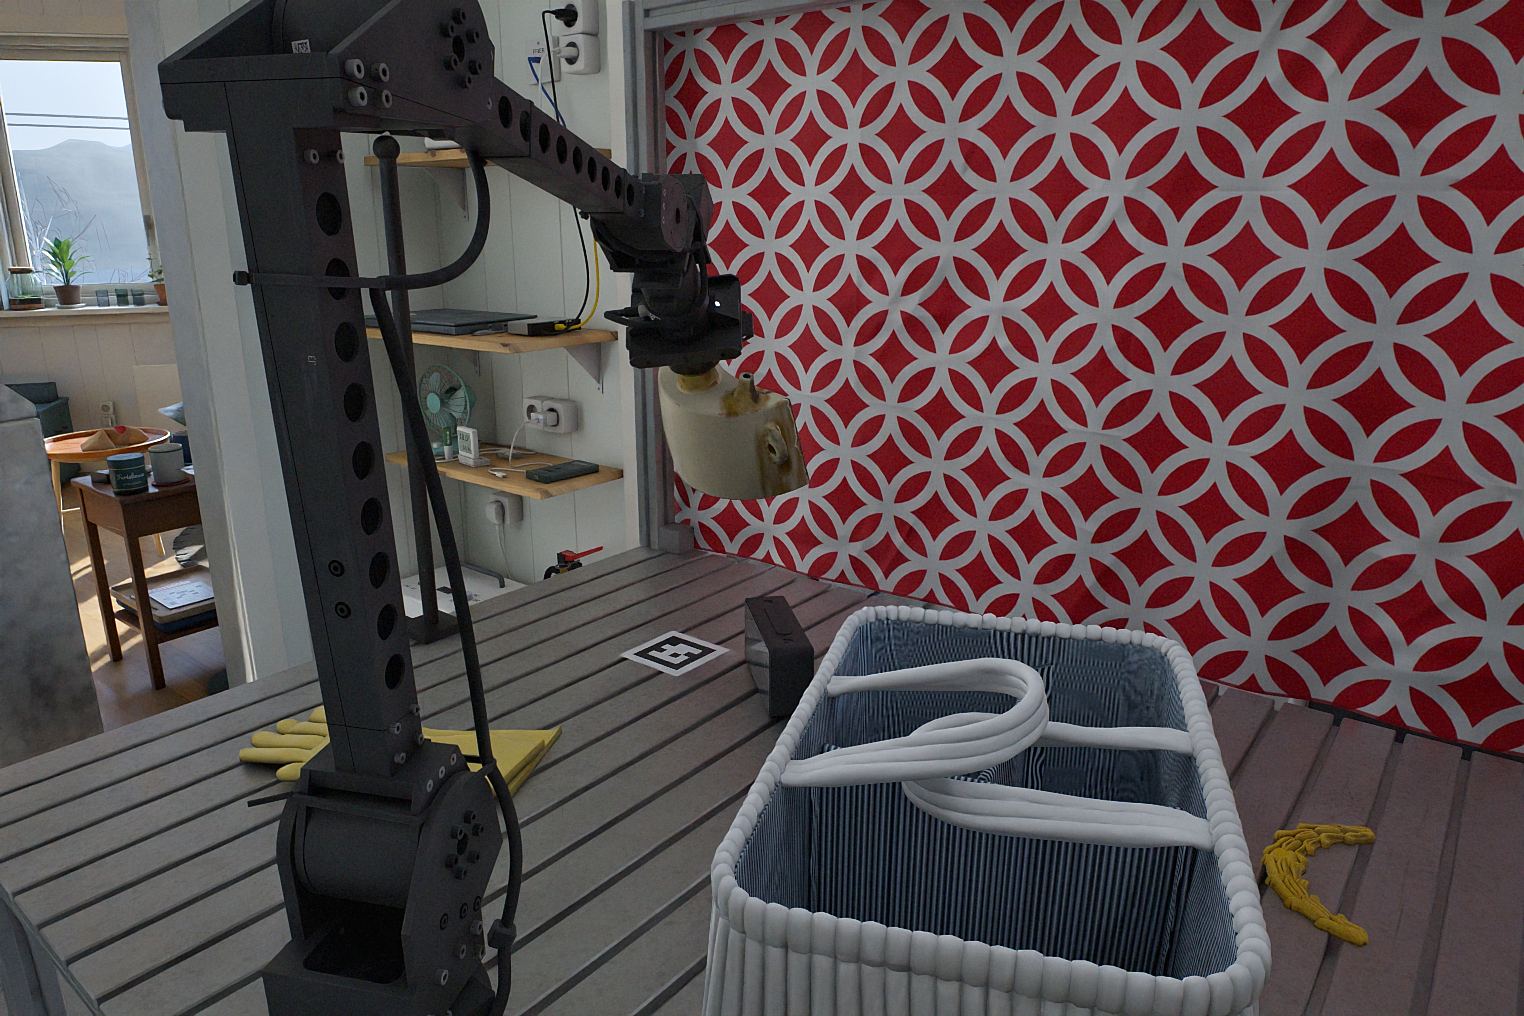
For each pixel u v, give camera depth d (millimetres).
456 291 2247
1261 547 1001
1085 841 521
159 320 5007
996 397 1160
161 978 638
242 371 1923
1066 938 602
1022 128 1069
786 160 1264
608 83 1833
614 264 885
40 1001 910
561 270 2021
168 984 633
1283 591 998
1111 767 765
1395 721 964
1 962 872
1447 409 885
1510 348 842
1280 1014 610
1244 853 475
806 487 1351
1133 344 1040
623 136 1824
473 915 530
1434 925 703
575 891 728
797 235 1278
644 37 1293
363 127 403
